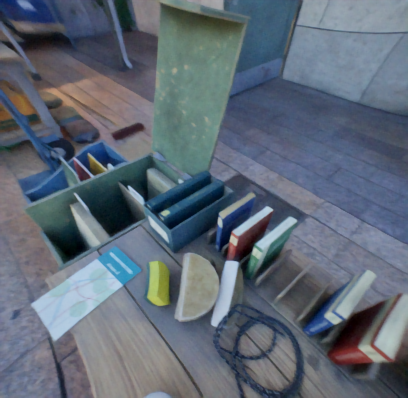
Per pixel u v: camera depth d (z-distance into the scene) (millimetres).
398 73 2461
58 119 2355
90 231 747
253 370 451
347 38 2589
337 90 2886
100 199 917
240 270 530
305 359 464
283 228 477
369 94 2684
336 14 2575
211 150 712
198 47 617
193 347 474
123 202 1008
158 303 495
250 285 553
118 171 891
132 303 531
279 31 2790
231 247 510
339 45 2657
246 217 588
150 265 523
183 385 437
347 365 458
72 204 819
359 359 391
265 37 2689
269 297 534
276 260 597
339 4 2538
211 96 643
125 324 501
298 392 438
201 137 723
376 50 2488
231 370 450
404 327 362
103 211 966
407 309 378
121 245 633
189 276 488
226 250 577
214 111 653
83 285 555
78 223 858
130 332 491
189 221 560
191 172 817
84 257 608
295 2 2710
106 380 444
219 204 611
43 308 522
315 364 461
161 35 694
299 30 2854
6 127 1935
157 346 475
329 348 471
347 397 441
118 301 533
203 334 489
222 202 615
